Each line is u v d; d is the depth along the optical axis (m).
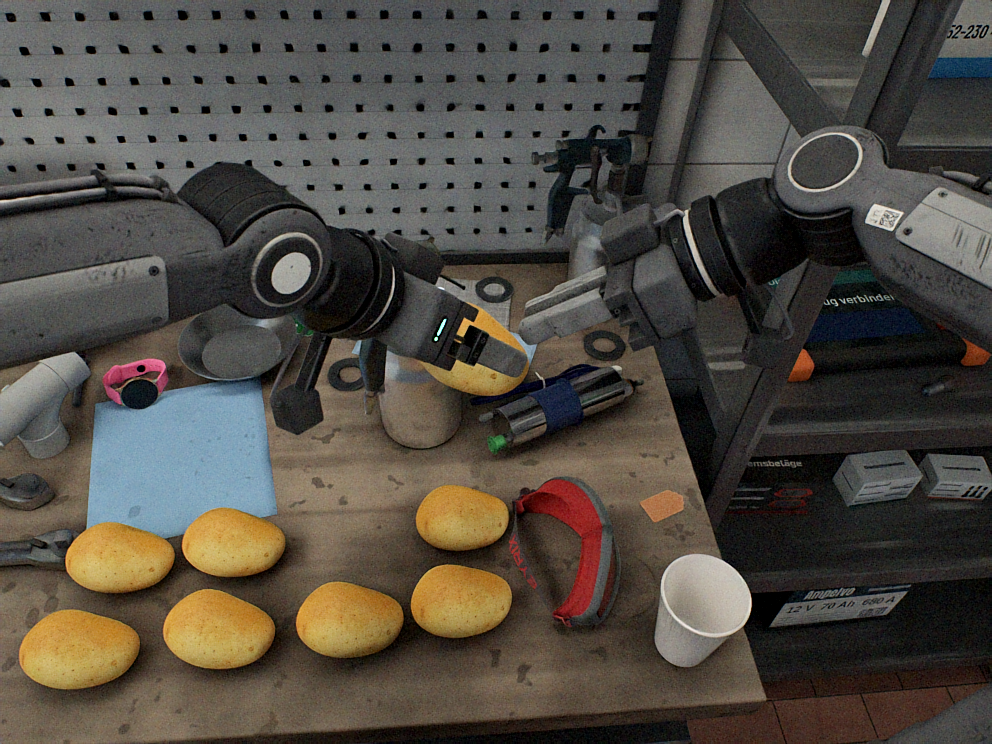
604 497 0.855
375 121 0.958
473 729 0.697
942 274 0.395
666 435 0.921
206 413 0.918
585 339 1.025
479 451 0.894
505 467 0.879
